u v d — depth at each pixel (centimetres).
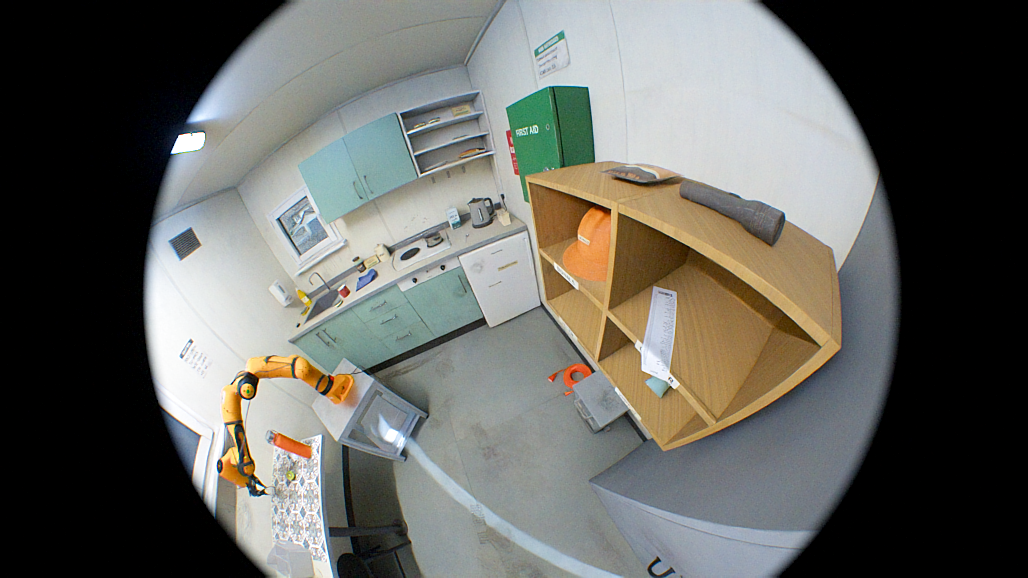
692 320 33.8
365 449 84.8
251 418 46.6
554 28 33.8
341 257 148.9
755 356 23.8
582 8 22.0
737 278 32.3
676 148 33.4
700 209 21.7
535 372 158.0
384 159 105.2
